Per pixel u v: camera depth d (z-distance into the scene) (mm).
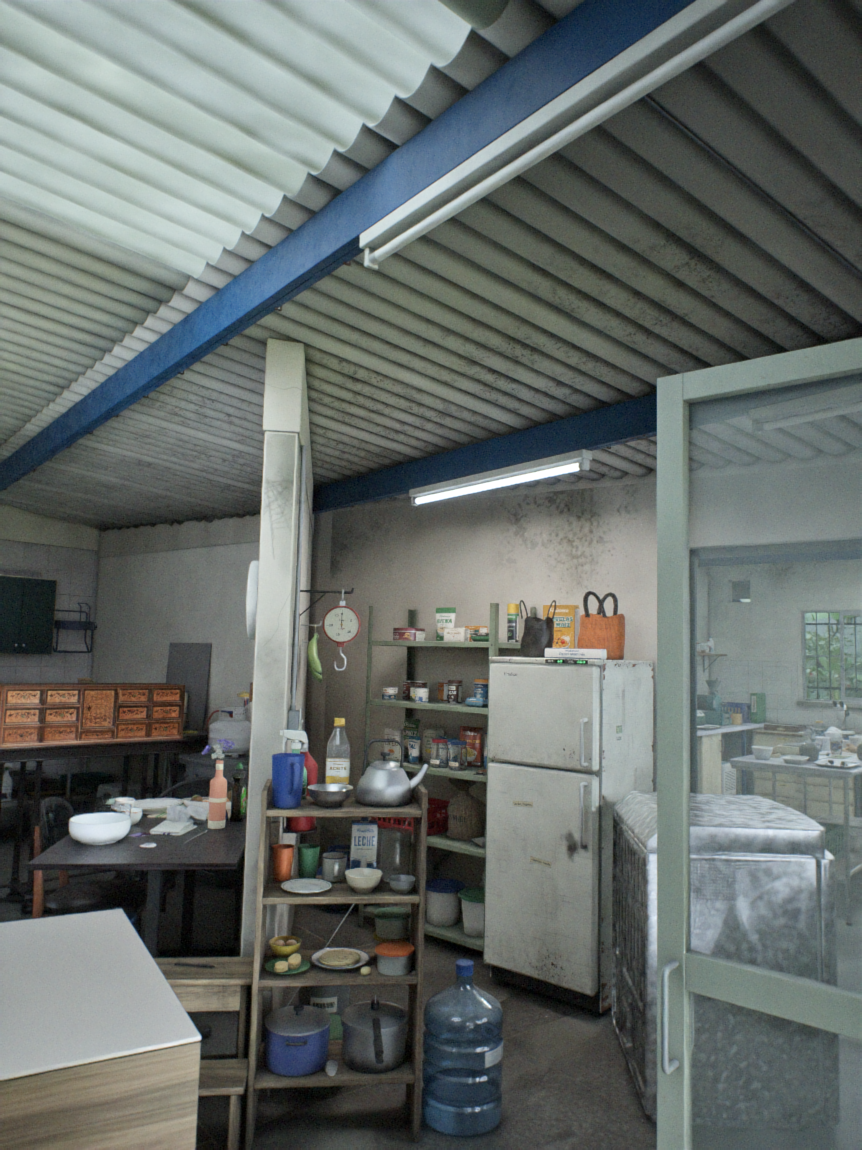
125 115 2029
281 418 3092
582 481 4499
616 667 3807
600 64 1467
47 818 3638
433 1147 2623
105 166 2249
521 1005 3709
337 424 4050
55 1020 1723
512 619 4534
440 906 4449
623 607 4278
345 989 3201
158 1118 1621
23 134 2138
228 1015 3529
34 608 6892
